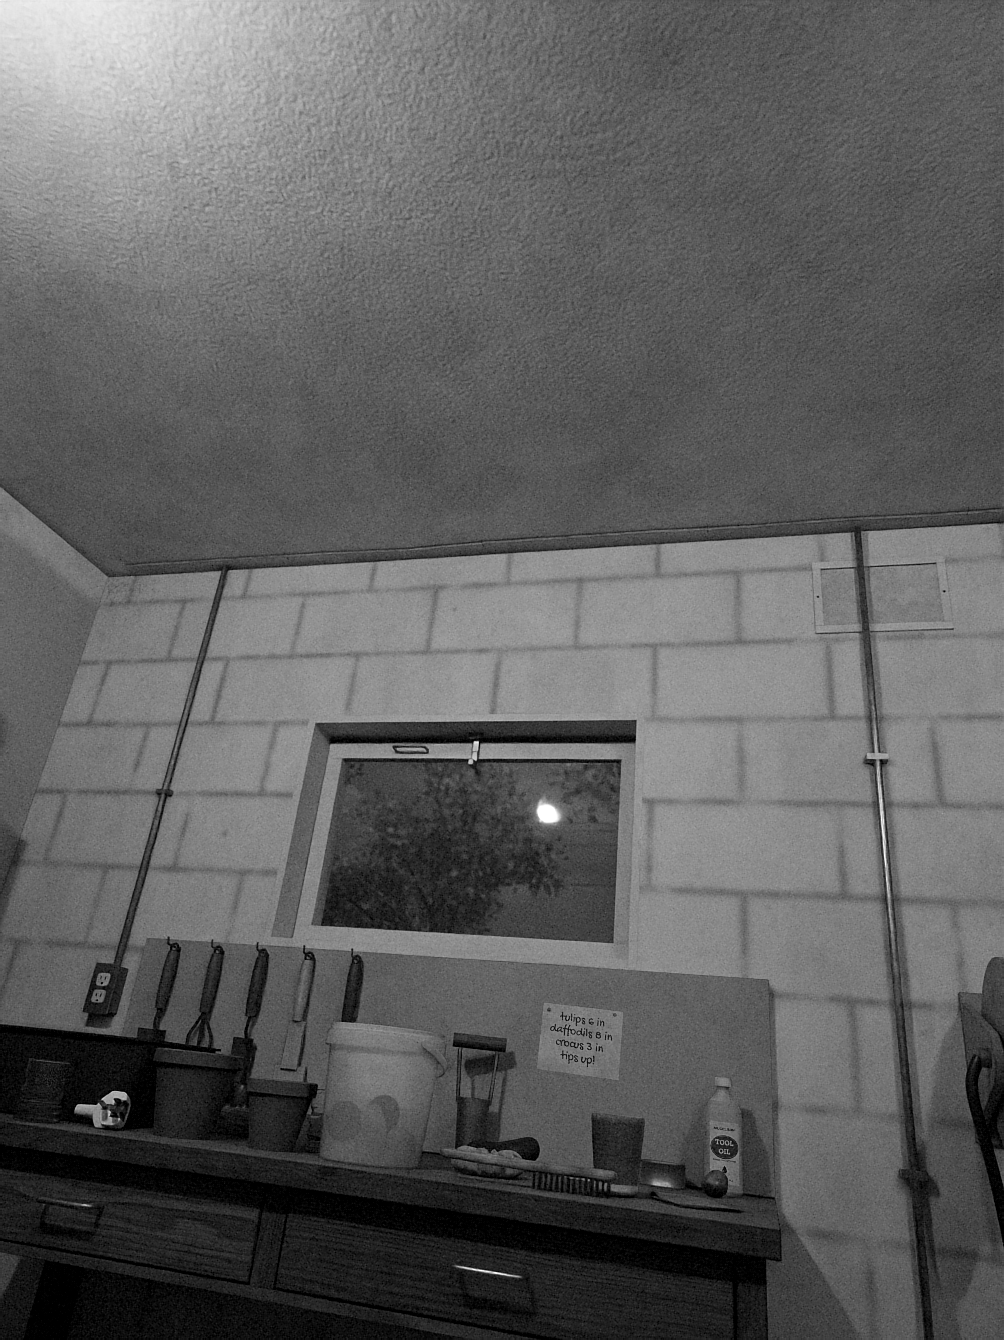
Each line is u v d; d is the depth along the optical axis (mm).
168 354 1916
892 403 1835
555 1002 1900
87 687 2655
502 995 1935
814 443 1964
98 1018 2175
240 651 2567
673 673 2190
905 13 1202
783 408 1878
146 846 2333
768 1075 1740
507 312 1721
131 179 1544
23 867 2428
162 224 1620
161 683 2589
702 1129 1728
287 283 1712
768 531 2270
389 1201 1300
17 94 1428
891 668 2056
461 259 1623
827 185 1428
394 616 2482
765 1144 1691
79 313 1836
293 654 2514
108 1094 1572
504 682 2300
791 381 1808
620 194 1477
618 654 2251
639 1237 1202
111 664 2671
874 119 1329
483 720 2267
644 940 1929
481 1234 1279
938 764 1935
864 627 2086
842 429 1916
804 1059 1754
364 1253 1307
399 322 1771
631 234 1542
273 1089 1495
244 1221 1368
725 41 1254
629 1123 1382
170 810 2388
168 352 1910
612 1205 1227
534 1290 1233
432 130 1411
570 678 2256
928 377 1764
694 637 2218
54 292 1792
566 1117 1798
